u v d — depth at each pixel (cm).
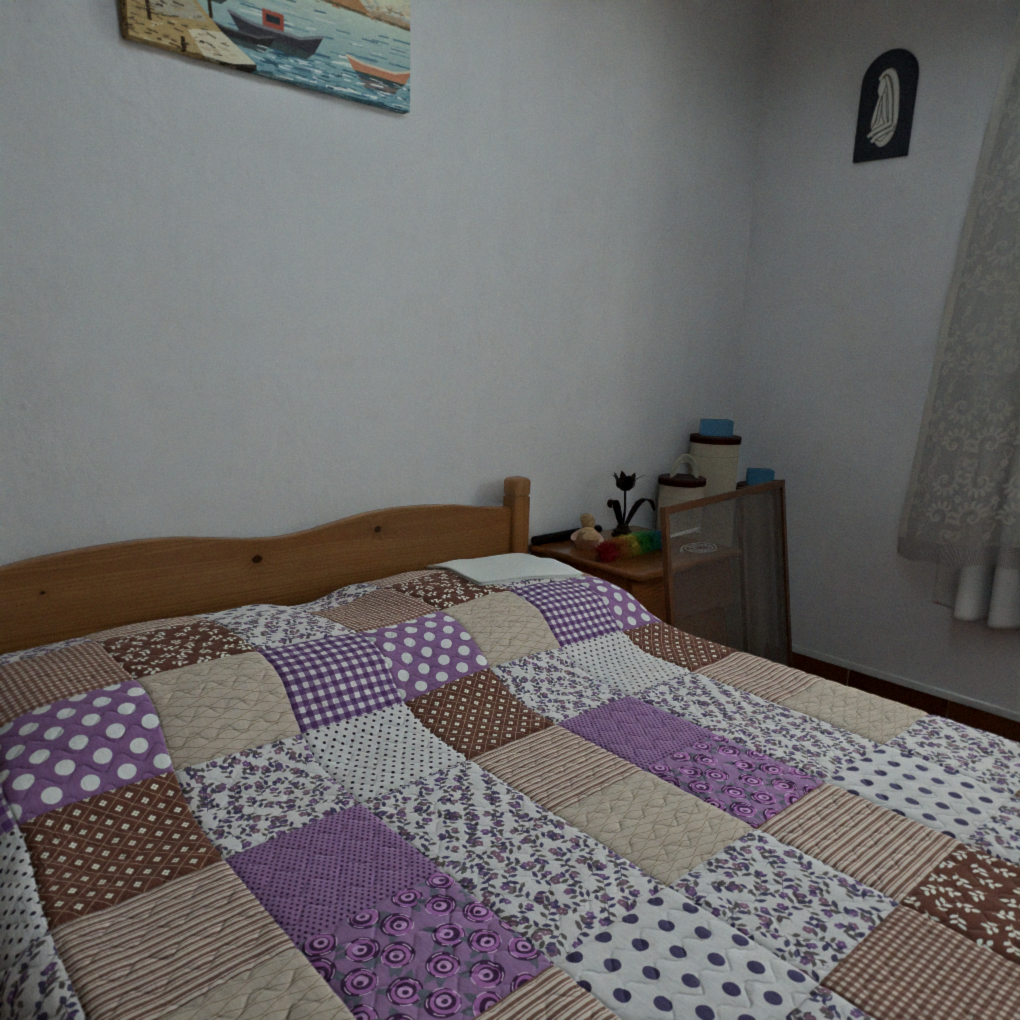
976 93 247.8
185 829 110.5
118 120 158.1
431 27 200.4
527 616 174.0
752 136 295.9
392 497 215.7
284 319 187.2
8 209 148.7
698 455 289.3
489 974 87.2
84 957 87.2
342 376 199.6
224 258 175.8
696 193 279.9
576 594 187.9
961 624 266.9
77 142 154.2
